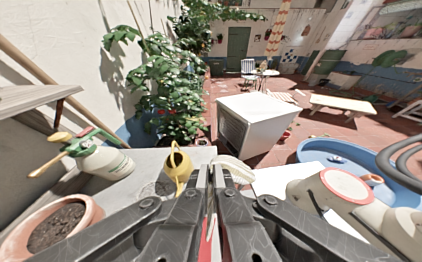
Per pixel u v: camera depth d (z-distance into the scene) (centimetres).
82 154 36.0
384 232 25.1
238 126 103.5
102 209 38.7
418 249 21.1
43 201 35.9
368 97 250.3
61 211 33.2
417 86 241.9
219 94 333.6
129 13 87.4
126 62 81.9
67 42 48.4
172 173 40.1
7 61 33.9
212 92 348.1
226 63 551.3
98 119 55.4
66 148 33.4
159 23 140.5
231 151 149.7
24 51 37.1
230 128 123.0
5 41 30.7
